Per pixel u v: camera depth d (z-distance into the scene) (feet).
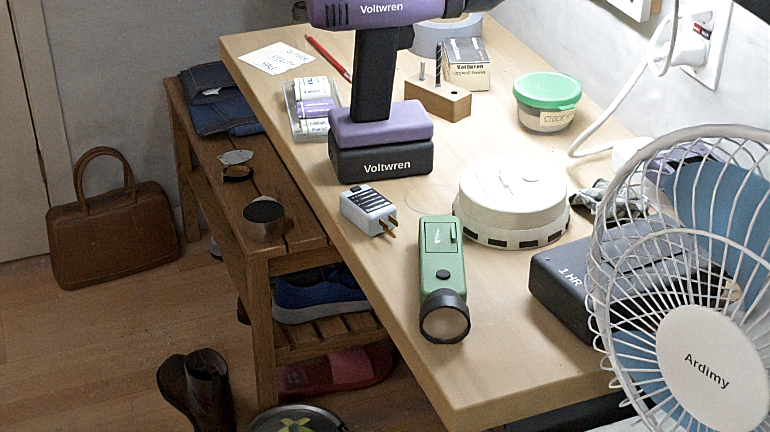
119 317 7.875
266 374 6.592
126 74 7.925
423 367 3.144
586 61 4.571
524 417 3.090
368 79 3.822
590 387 3.131
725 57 3.675
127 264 8.166
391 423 6.938
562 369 3.106
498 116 4.449
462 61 4.561
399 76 4.776
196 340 7.650
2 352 7.540
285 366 7.412
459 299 3.169
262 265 6.136
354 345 6.778
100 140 8.128
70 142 8.044
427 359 3.144
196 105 7.455
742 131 1.879
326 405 7.081
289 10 8.147
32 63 7.574
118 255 8.088
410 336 3.234
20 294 8.113
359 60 3.784
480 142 4.260
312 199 4.018
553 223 3.637
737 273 1.846
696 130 1.966
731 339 1.884
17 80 7.673
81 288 8.177
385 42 3.757
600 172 4.060
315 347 6.662
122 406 7.074
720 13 3.627
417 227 3.740
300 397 7.121
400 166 3.980
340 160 3.910
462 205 3.701
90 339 7.661
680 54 3.706
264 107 4.521
